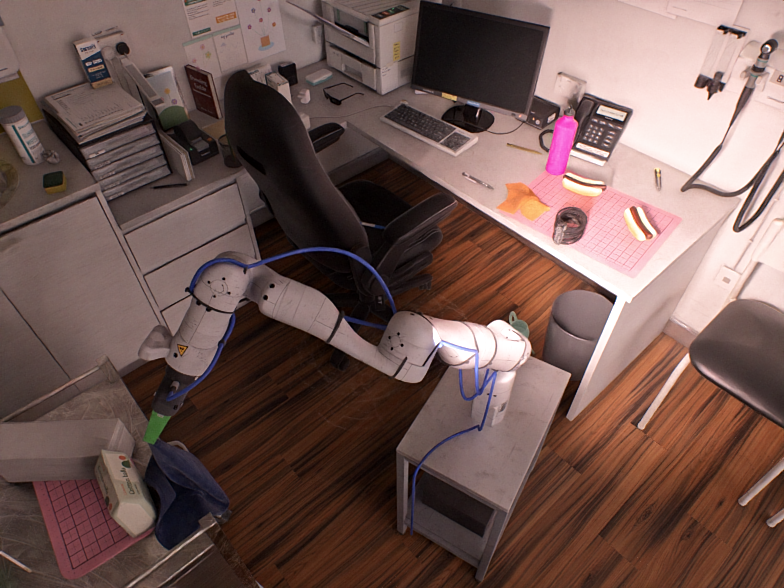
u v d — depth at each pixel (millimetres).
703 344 1785
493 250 2784
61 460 1054
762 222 1860
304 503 1932
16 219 1606
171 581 1003
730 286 2062
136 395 2241
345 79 2505
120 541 1033
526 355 1248
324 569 1785
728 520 1866
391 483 1975
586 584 1741
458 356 1025
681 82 1840
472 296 2576
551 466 2008
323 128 2111
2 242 1635
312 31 2511
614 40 1942
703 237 1879
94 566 1004
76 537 1039
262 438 2103
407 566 1787
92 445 1060
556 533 1848
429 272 2687
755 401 1659
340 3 2325
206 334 880
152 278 2070
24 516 1070
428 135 2143
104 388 1266
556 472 1992
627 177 1972
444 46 2100
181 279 2165
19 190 1691
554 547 1818
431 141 2118
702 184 1907
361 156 3189
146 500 997
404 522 1755
